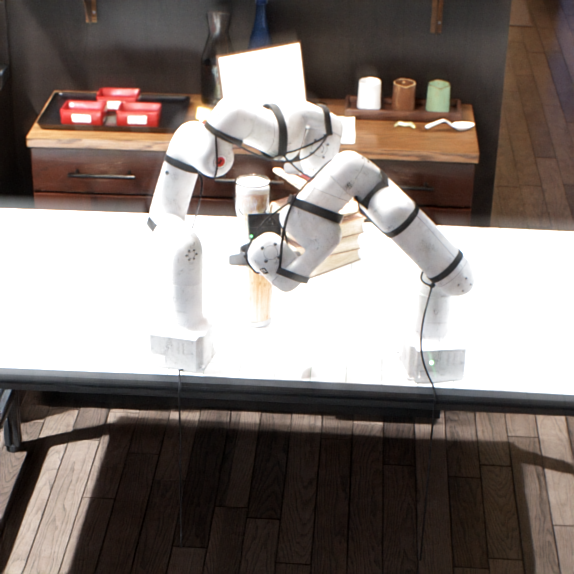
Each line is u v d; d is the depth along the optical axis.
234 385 3.220
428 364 3.159
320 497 4.126
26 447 4.344
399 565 3.861
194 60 4.309
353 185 2.933
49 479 4.201
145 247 3.764
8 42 4.320
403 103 4.177
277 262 2.970
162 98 4.289
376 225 2.986
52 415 4.498
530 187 6.048
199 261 3.145
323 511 4.069
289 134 3.077
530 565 3.861
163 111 4.211
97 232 3.843
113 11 4.254
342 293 3.543
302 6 4.196
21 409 4.528
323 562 3.872
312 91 4.326
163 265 3.673
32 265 3.674
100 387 3.254
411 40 4.218
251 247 2.983
